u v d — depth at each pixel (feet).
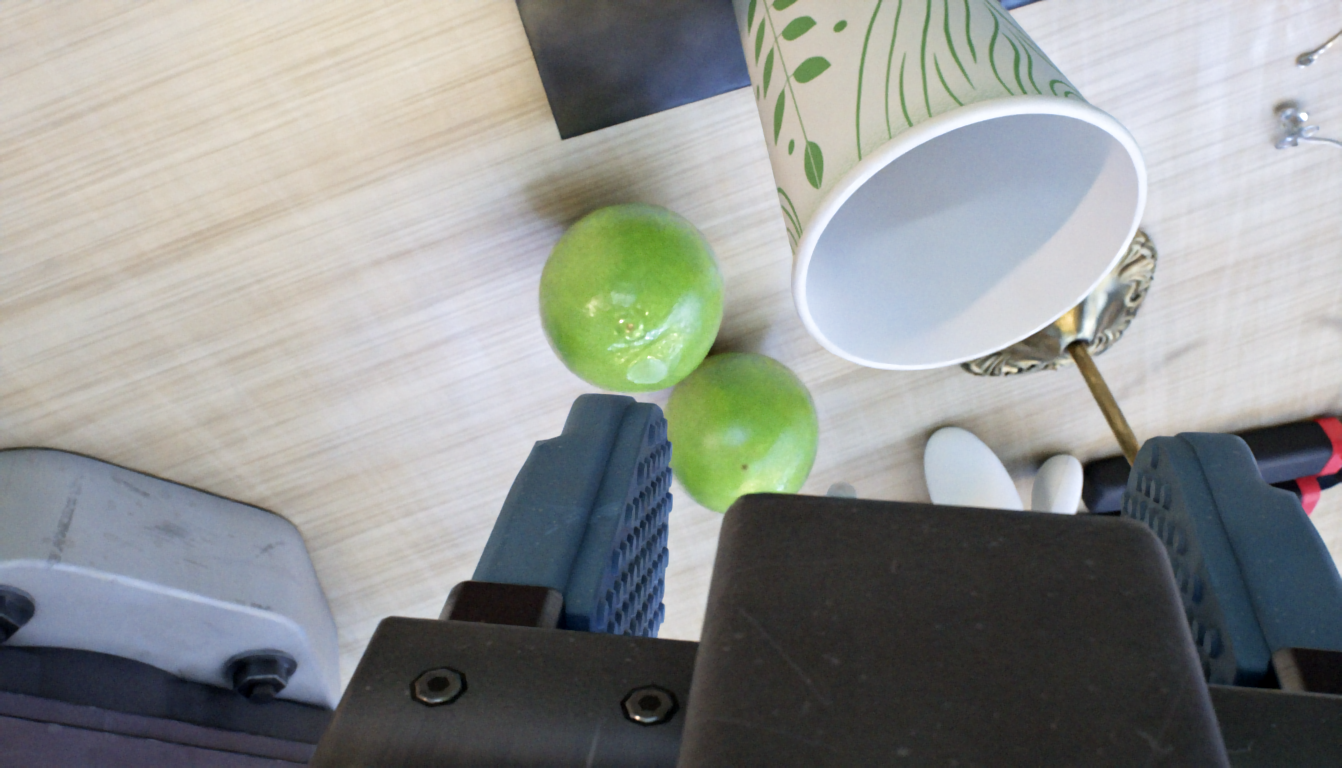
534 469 0.494
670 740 0.345
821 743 0.248
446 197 1.308
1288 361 1.908
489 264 1.392
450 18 1.154
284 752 1.600
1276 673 0.398
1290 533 0.457
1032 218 1.058
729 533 0.308
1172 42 1.374
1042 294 1.038
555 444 0.510
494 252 1.380
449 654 0.374
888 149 0.852
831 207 0.877
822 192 0.899
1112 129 0.881
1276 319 1.817
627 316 1.221
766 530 0.305
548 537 0.455
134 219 1.241
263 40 1.128
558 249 1.277
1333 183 1.616
